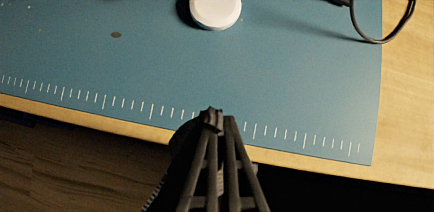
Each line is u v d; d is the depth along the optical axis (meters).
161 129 0.253
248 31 0.260
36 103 0.255
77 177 1.012
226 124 0.093
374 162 0.250
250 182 0.070
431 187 0.247
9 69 0.257
